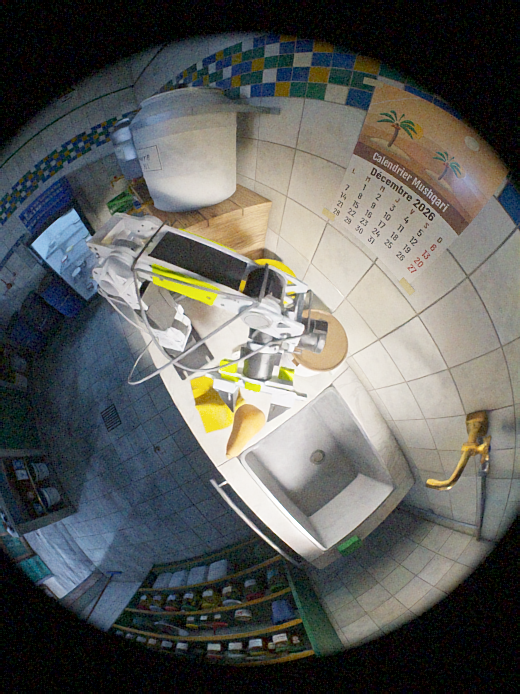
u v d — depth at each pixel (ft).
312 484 2.134
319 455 2.290
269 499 1.426
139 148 0.644
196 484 3.689
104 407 4.167
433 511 0.958
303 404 1.765
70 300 4.467
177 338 1.371
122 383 4.447
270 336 0.975
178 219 1.271
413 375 1.121
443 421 0.886
